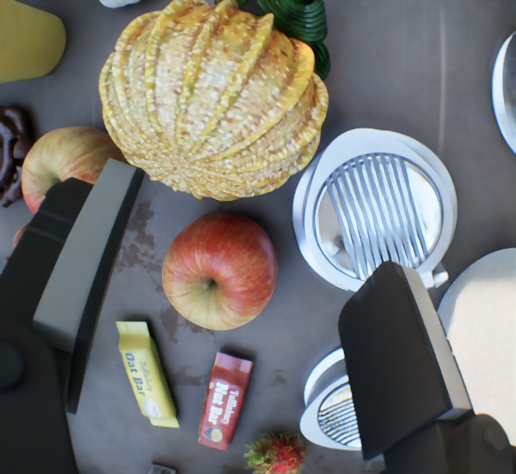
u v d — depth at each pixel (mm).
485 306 229
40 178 244
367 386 73
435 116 256
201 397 354
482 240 274
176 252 243
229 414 329
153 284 325
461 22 233
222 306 245
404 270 79
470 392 199
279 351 326
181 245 244
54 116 297
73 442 419
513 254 260
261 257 250
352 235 265
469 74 243
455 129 256
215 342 332
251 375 337
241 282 238
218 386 321
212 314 247
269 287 254
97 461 423
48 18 249
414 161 240
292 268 303
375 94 259
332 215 258
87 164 241
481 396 184
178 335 336
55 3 268
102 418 390
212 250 237
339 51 254
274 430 354
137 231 313
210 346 334
